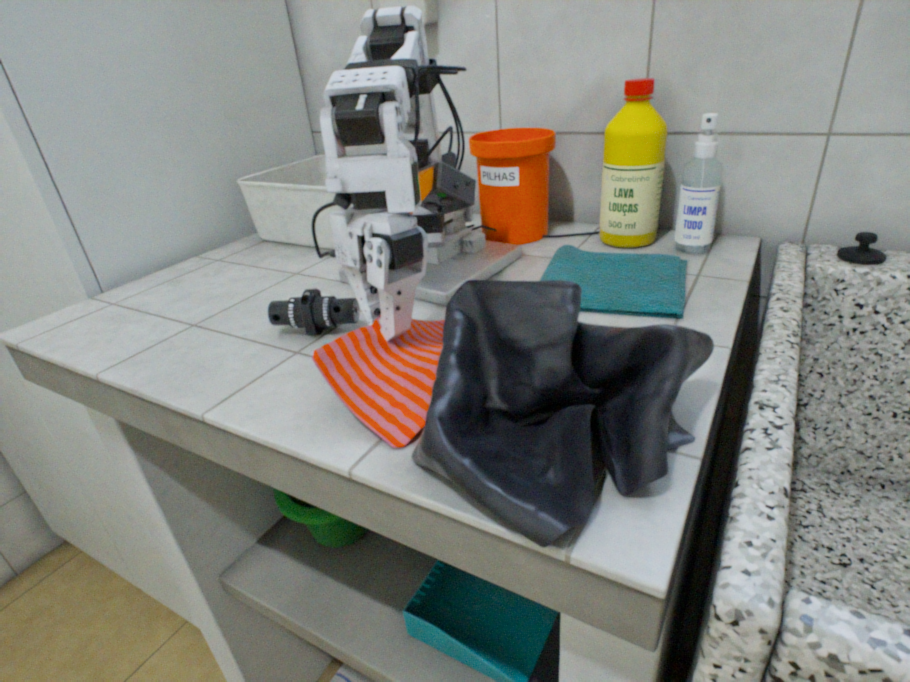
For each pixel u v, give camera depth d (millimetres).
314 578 810
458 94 779
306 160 879
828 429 656
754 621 250
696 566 972
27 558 1416
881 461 643
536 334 351
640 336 343
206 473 774
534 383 351
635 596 280
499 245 668
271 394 441
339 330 533
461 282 575
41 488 1280
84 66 627
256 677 946
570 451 322
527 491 300
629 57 651
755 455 338
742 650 261
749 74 601
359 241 390
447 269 611
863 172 592
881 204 597
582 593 300
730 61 604
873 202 600
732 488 329
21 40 573
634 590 278
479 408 352
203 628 888
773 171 633
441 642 685
